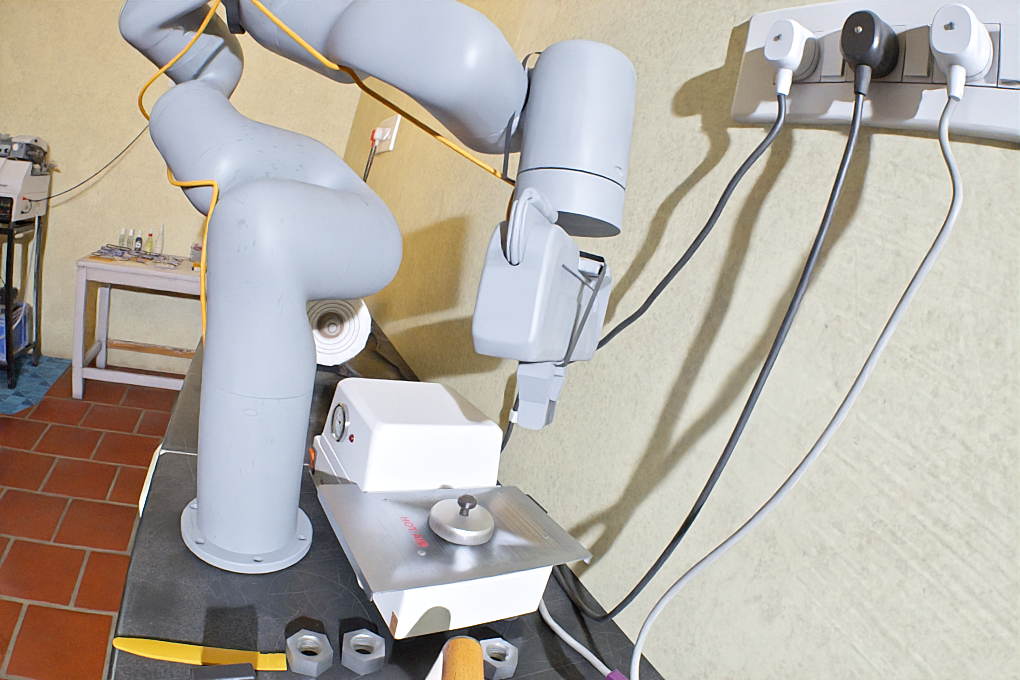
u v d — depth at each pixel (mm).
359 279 425
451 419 474
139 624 299
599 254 566
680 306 452
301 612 378
